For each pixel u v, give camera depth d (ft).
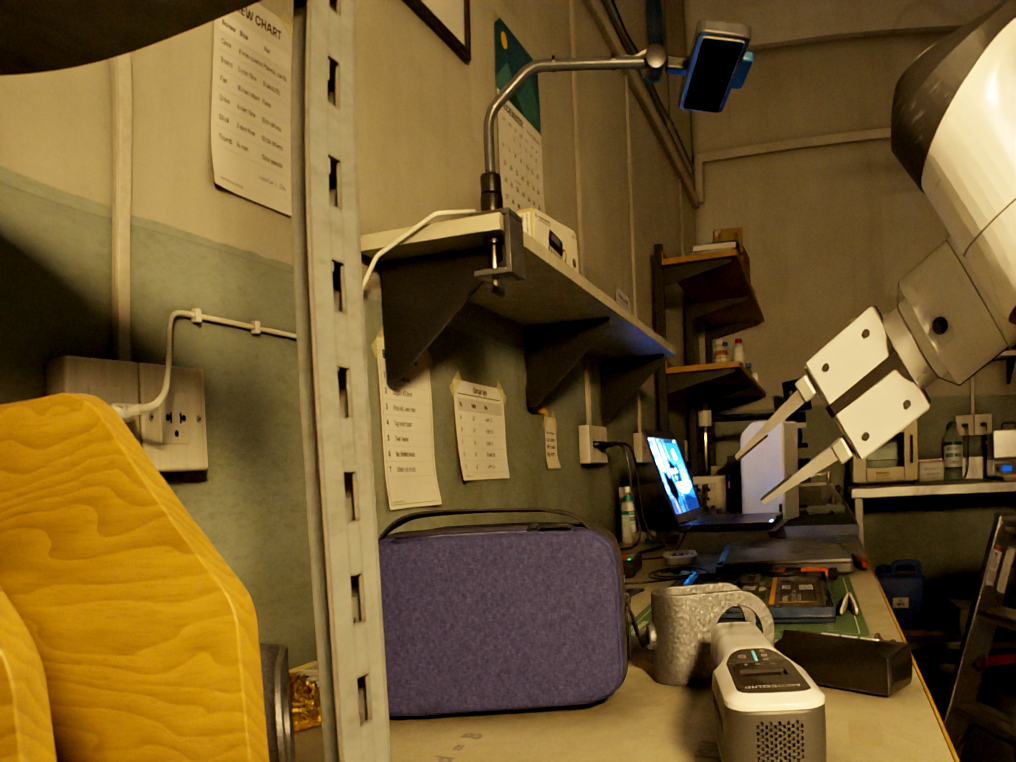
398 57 3.762
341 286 1.081
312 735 2.113
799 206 12.511
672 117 11.147
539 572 2.112
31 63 1.231
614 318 5.141
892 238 12.171
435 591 2.124
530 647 2.125
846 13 11.832
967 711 7.281
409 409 3.823
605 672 2.127
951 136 1.567
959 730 7.570
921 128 1.607
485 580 2.118
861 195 12.244
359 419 1.107
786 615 3.158
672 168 11.039
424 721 2.185
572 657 2.125
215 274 2.576
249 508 2.742
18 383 1.826
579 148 6.594
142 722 1.024
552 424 5.849
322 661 1.180
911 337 1.975
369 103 3.515
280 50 2.856
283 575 2.913
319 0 1.001
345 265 1.080
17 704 0.651
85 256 2.025
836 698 2.175
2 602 0.682
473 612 2.122
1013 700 10.841
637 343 6.203
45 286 1.899
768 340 12.799
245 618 0.979
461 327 4.412
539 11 5.766
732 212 12.800
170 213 2.355
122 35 1.154
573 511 6.306
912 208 12.054
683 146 11.839
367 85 3.495
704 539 5.917
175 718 1.005
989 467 11.337
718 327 12.829
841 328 12.482
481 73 4.737
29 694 0.663
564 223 6.258
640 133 9.065
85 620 1.043
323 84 1.023
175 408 2.286
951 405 12.127
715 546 5.894
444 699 2.148
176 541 0.980
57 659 1.069
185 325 2.443
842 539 6.337
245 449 2.727
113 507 1.010
